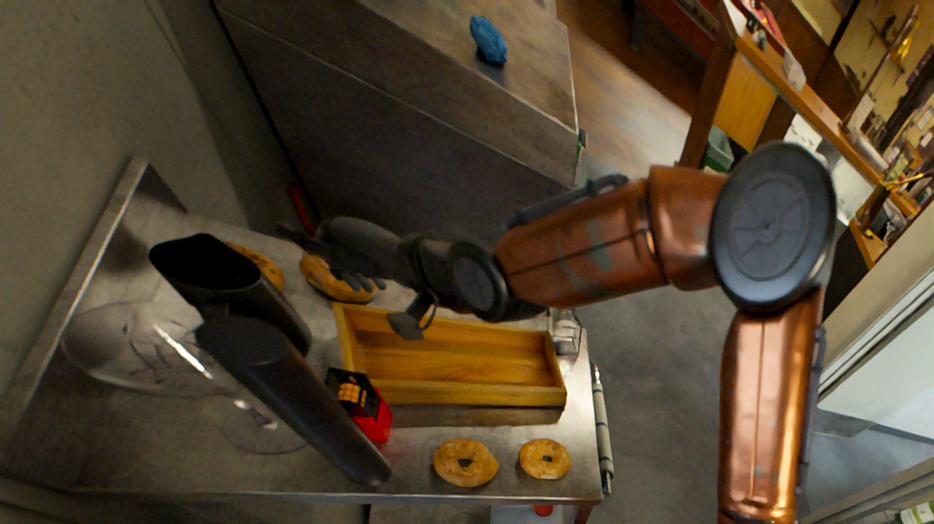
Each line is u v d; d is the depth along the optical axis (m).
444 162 0.673
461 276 0.302
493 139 0.656
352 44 0.529
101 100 0.379
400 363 0.521
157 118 0.436
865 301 1.793
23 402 0.305
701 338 2.395
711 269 0.254
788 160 0.198
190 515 0.427
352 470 0.415
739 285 0.231
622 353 1.949
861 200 3.066
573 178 0.735
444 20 0.580
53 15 0.341
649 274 0.271
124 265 0.383
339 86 0.564
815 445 2.692
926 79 4.237
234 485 0.393
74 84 0.356
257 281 0.422
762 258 0.218
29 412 0.307
